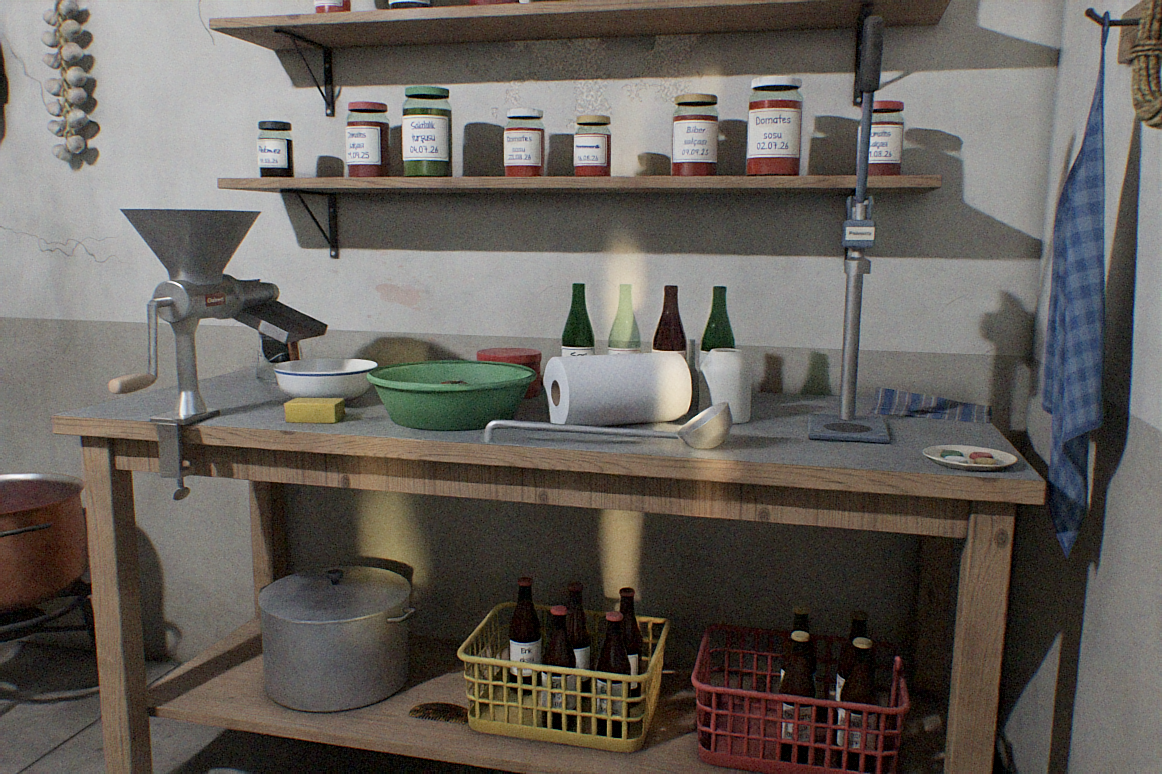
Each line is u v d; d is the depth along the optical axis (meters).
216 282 1.690
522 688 1.753
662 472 1.458
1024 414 1.923
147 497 2.470
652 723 1.841
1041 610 1.720
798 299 1.994
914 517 1.421
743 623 2.135
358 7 2.125
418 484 1.610
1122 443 1.327
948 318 1.929
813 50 1.911
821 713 1.876
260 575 2.313
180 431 1.650
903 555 2.026
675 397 1.650
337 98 2.171
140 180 2.328
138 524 2.491
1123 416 1.328
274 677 1.892
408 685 1.984
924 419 1.756
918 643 1.954
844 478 1.393
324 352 2.281
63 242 2.409
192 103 2.261
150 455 1.732
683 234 2.031
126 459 1.746
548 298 2.125
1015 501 1.341
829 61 1.907
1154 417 1.210
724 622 2.146
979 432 1.646
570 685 1.782
